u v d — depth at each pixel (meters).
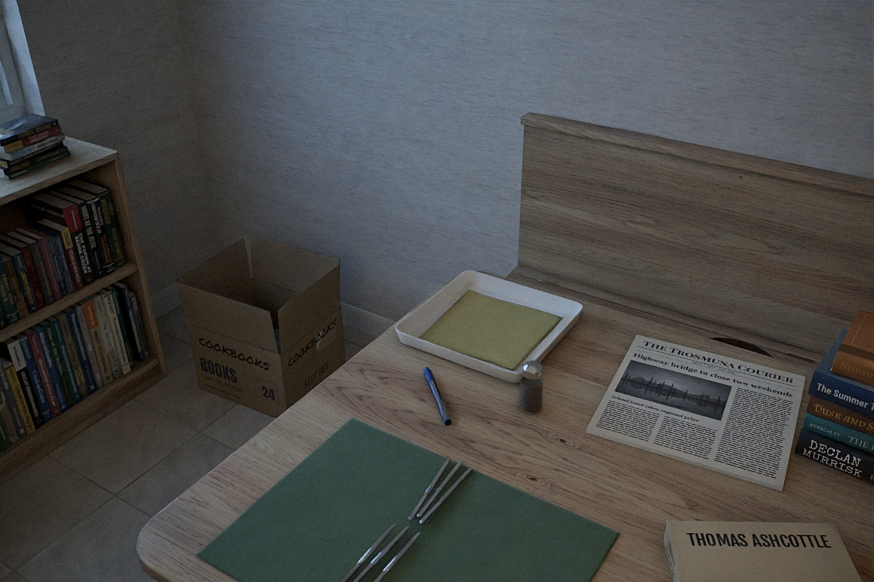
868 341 1.144
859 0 1.623
